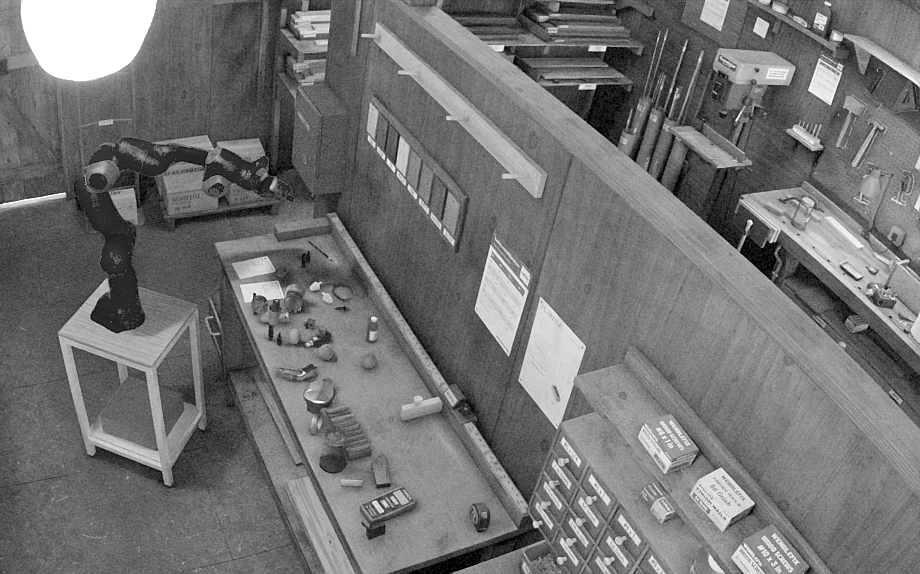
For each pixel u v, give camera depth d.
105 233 2.574
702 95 4.970
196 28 4.310
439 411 2.515
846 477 1.230
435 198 2.416
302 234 3.133
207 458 3.260
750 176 4.855
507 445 2.324
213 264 4.317
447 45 2.223
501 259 2.168
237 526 3.018
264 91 4.802
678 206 1.625
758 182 4.803
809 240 3.903
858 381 1.251
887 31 3.646
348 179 3.119
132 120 4.234
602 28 5.294
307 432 2.355
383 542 2.088
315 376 2.549
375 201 2.905
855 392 1.225
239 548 2.937
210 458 3.263
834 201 4.281
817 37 3.935
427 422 2.474
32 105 4.128
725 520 1.375
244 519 3.052
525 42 4.968
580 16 5.295
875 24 3.709
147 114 4.500
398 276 2.833
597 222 1.763
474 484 2.306
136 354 2.674
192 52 4.395
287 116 4.998
